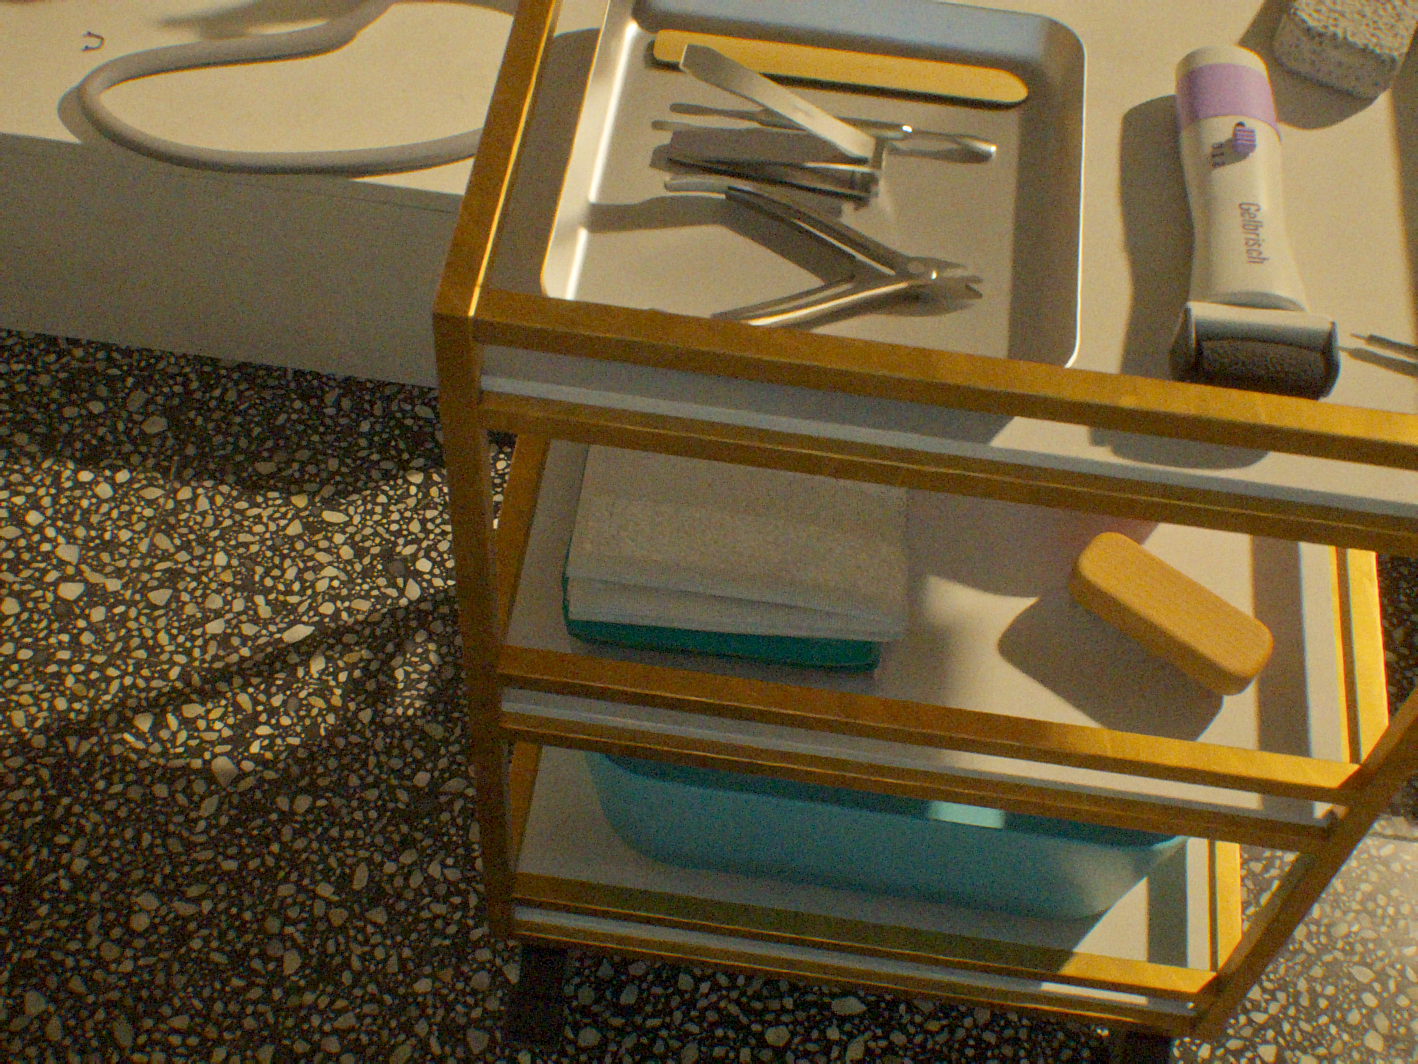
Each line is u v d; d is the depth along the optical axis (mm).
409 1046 1121
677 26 798
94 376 1384
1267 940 961
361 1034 1124
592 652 881
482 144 701
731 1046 1133
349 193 1244
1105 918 1087
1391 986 1178
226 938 1152
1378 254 751
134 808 1196
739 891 1084
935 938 1032
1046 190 757
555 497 946
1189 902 1096
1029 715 892
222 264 1315
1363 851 1229
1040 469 692
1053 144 770
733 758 880
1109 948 1077
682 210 740
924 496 959
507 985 1146
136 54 1267
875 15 792
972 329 714
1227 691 881
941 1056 1137
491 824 966
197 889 1168
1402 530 686
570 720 886
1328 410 653
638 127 764
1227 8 828
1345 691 876
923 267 716
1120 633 920
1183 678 908
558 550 928
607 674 845
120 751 1217
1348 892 1212
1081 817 883
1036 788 880
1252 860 1221
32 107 1253
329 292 1325
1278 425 648
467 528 757
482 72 1296
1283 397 655
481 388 697
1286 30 793
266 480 1341
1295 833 875
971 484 694
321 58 1295
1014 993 1068
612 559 856
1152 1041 1093
